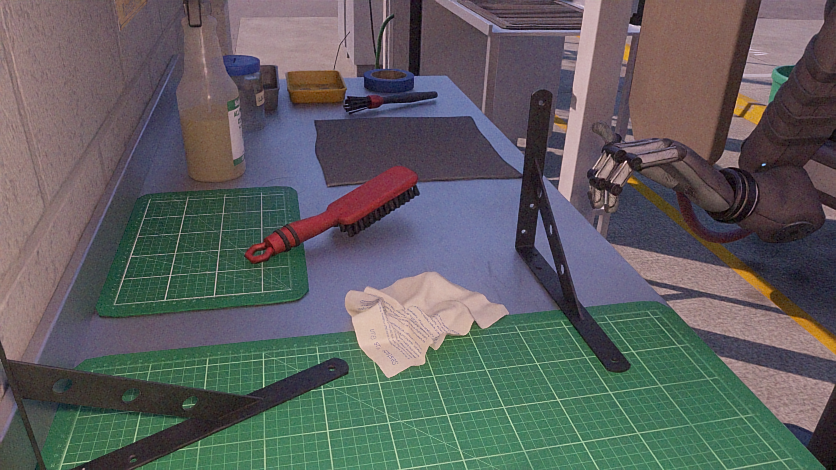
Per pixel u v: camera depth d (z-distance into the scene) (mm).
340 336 628
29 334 521
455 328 638
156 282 699
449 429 525
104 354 595
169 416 525
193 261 740
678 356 619
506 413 543
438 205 904
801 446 520
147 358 587
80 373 429
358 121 1204
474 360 603
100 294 674
